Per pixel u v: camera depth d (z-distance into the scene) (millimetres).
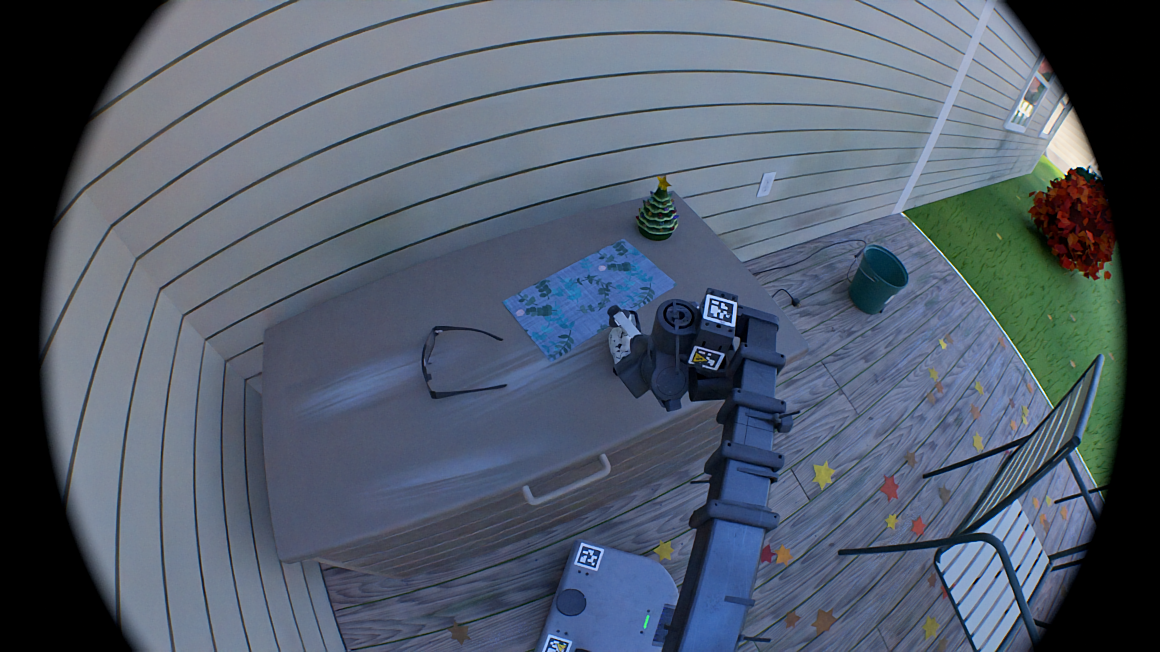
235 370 959
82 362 338
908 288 1745
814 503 1171
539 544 1125
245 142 555
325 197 763
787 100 1080
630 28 743
